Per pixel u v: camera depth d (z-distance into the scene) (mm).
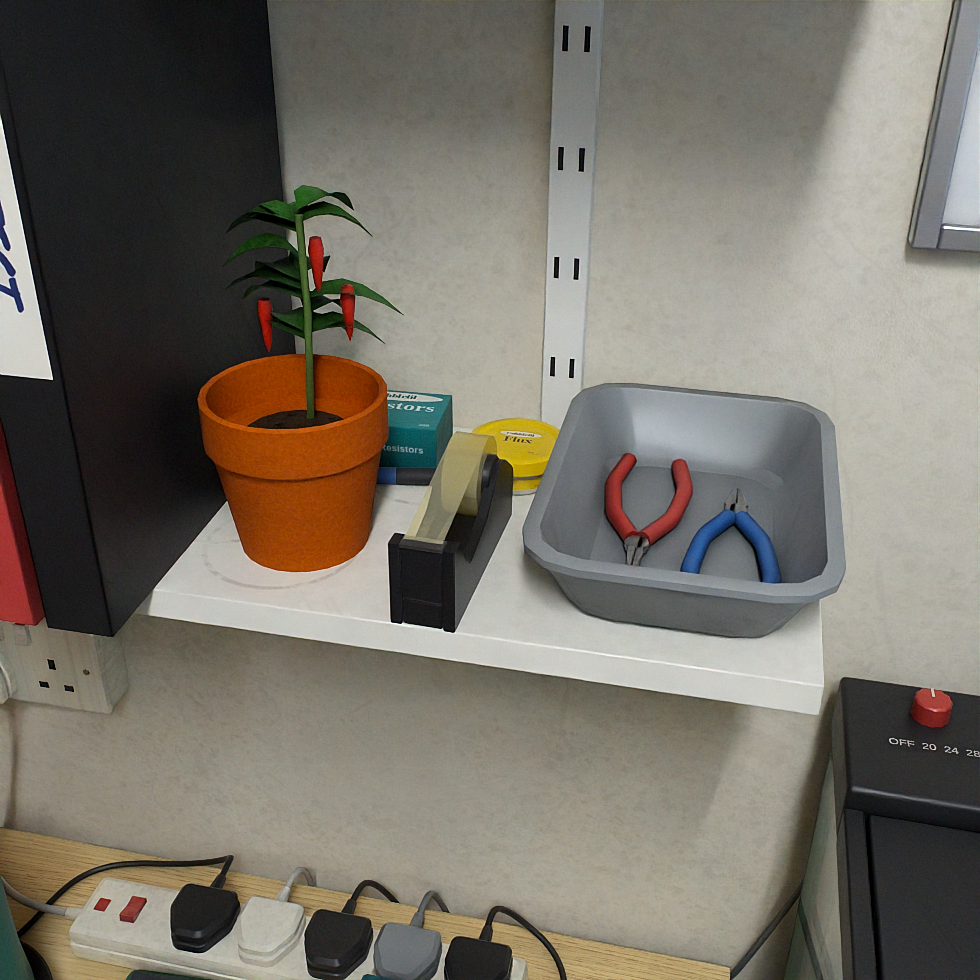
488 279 709
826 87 613
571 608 573
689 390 693
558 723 870
